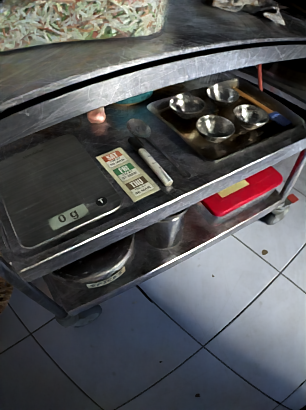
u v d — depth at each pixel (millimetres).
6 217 477
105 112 630
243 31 295
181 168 522
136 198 489
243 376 682
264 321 775
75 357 735
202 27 309
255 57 308
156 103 614
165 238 677
